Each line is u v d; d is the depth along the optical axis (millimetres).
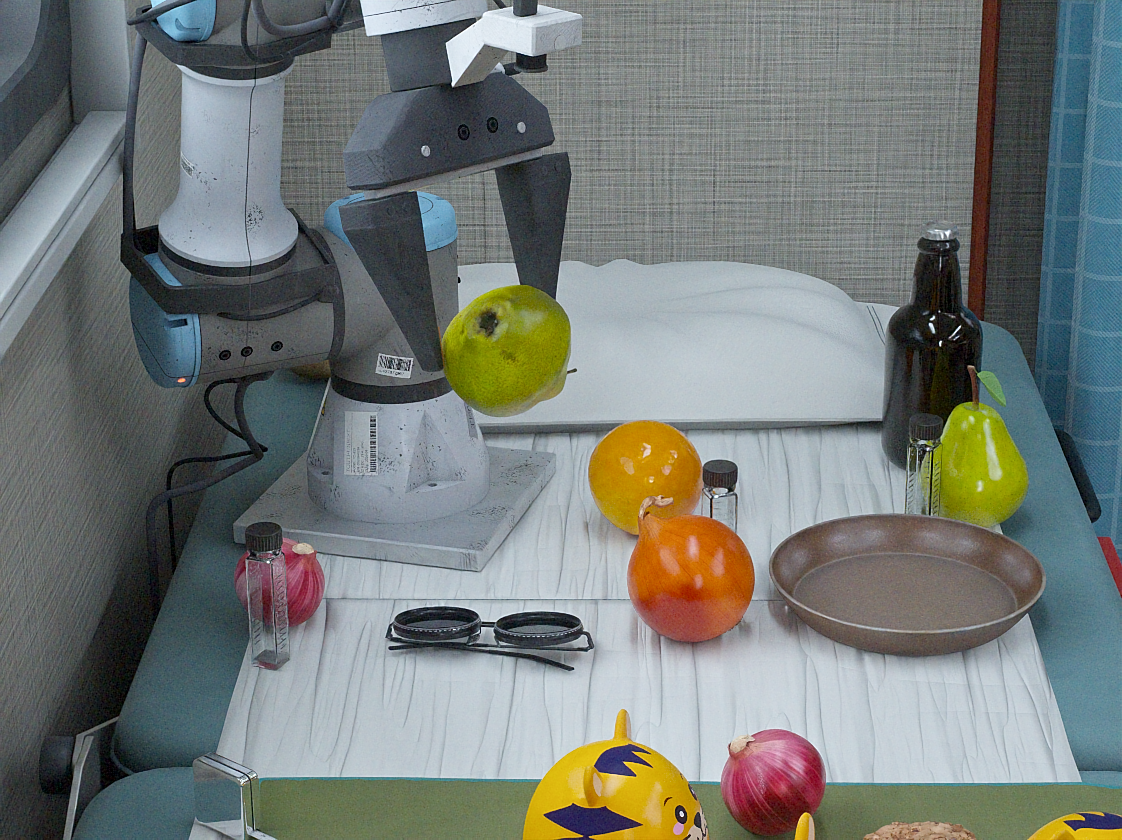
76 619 1724
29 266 1408
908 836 1358
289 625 1636
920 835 1358
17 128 1518
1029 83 2399
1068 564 1731
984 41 2281
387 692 1563
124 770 1543
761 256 2364
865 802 1434
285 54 1517
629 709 1540
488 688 1566
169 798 1455
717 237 2358
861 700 1547
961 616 1640
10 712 1540
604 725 1524
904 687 1562
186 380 1678
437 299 1731
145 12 1593
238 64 1564
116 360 1857
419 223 1291
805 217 2349
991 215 2447
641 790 1245
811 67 2297
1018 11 2374
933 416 1726
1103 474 2245
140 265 1663
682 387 1932
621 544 1760
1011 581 1679
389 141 1273
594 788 1236
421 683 1574
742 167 2333
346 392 1755
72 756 1513
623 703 1547
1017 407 1996
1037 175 2431
